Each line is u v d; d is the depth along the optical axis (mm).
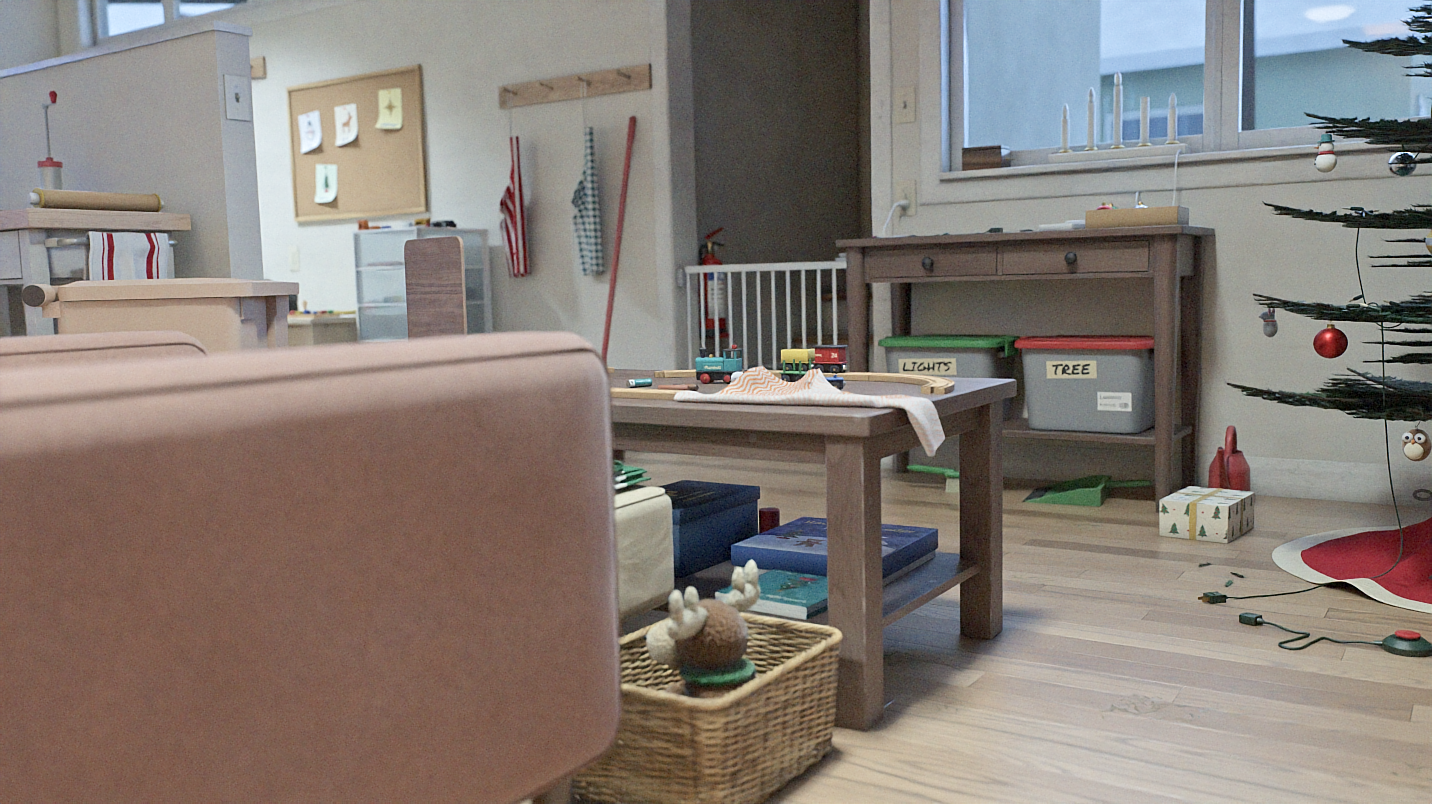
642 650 1643
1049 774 1543
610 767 1458
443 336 2191
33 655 755
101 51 3365
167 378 847
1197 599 2339
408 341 1102
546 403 1150
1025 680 1900
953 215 3814
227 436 862
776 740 1484
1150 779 1520
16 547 742
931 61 3796
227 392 875
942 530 3027
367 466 967
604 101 4535
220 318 2384
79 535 775
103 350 1513
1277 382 3339
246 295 2385
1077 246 3228
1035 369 3361
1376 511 3125
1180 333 3468
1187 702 1785
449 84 4969
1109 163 3502
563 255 4721
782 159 5311
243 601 878
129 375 829
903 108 3866
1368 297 3195
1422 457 2112
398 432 993
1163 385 3131
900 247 3516
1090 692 1839
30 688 755
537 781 1171
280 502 902
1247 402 3387
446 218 5056
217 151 3130
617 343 4616
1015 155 3756
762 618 1694
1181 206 3432
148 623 820
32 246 2871
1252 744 1623
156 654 826
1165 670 1931
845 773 1562
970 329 3820
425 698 1034
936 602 2365
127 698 809
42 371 799
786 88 5319
